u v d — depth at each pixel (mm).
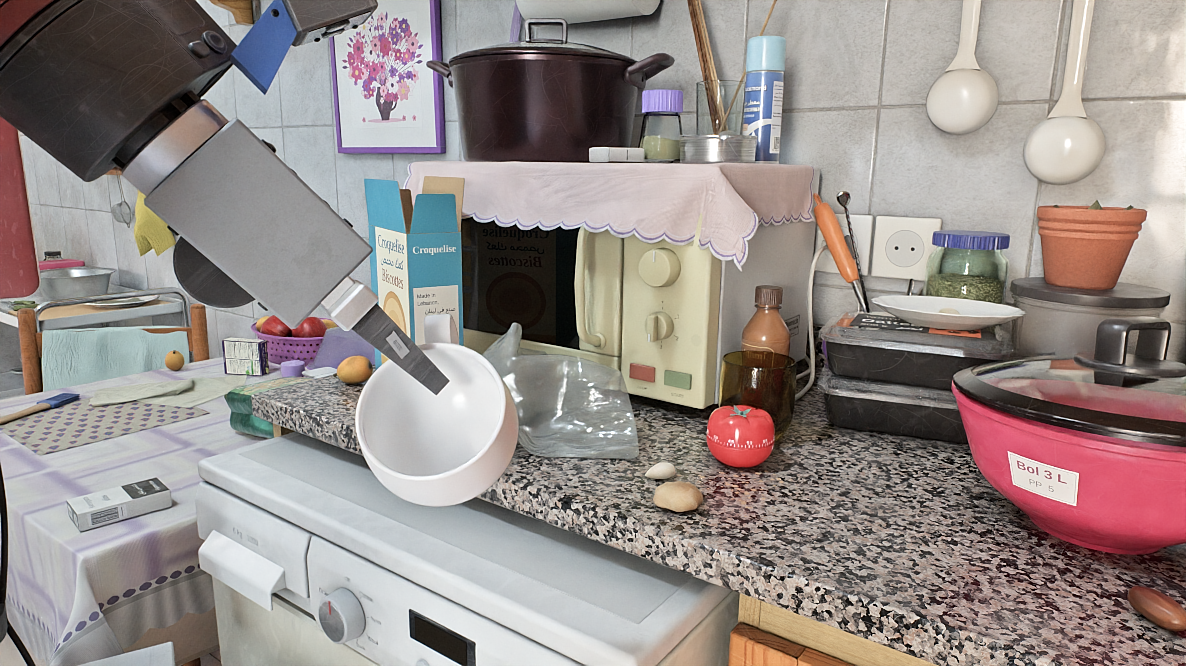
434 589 635
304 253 368
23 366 1818
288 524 762
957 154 975
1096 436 681
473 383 453
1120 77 863
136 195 2341
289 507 752
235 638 880
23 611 1002
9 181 536
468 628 610
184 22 362
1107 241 772
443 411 456
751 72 956
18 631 1039
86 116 319
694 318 835
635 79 1038
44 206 2787
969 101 915
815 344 1106
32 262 554
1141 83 853
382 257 926
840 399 825
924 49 977
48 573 907
